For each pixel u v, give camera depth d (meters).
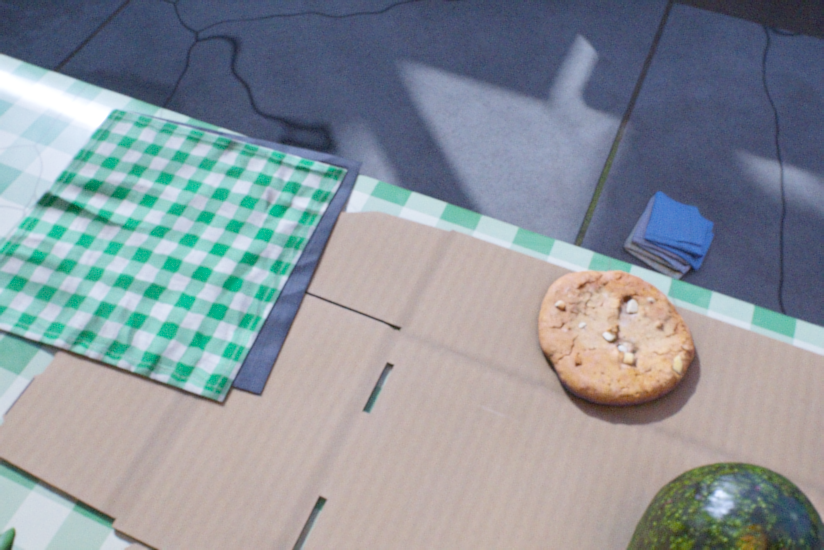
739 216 1.455
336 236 0.479
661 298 0.442
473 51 1.725
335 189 0.502
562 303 0.438
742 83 1.670
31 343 0.437
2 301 0.450
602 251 1.404
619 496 0.386
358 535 0.373
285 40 1.741
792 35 1.766
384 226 0.484
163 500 0.382
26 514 0.381
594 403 0.415
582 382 0.411
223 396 0.413
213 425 0.406
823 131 1.587
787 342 0.442
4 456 0.395
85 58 1.700
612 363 0.418
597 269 0.470
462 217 0.493
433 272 0.464
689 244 1.381
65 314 0.444
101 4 1.811
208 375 0.420
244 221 0.487
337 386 0.420
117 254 0.468
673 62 1.708
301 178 0.508
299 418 0.408
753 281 1.368
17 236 0.479
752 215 1.456
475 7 1.817
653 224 1.397
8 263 0.466
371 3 1.822
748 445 0.402
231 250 0.472
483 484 0.389
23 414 0.408
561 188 1.491
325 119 1.596
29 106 0.548
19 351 0.434
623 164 1.529
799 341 0.442
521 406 0.414
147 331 0.436
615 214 1.455
